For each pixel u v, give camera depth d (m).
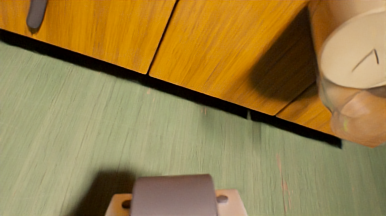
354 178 0.417
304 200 0.364
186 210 0.111
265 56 0.261
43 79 0.318
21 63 0.317
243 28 0.238
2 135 0.272
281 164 0.380
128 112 0.336
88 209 0.268
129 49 0.270
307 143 0.418
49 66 0.329
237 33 0.243
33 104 0.299
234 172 0.347
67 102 0.314
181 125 0.353
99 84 0.341
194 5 0.225
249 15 0.228
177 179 0.125
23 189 0.256
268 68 0.273
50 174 0.271
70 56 0.346
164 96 0.366
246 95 0.309
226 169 0.345
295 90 0.295
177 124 0.352
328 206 0.373
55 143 0.287
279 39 0.244
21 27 0.259
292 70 0.272
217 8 0.225
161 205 0.112
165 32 0.253
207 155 0.345
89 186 0.279
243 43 0.251
